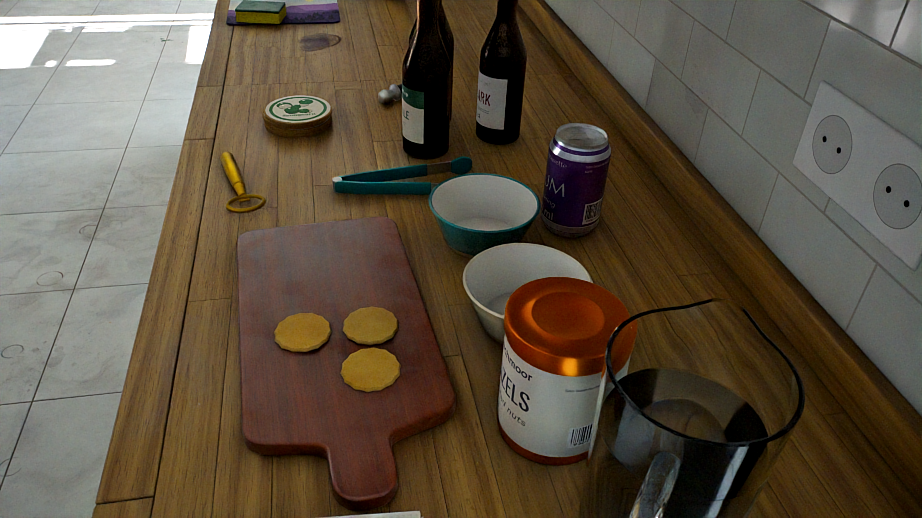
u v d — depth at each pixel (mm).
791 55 675
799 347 673
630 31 1012
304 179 893
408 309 679
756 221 751
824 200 646
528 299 541
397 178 896
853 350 617
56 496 1569
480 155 963
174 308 690
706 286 754
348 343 639
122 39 3741
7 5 4081
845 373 615
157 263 745
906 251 556
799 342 673
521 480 549
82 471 1623
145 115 3054
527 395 528
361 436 556
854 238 613
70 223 2395
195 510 517
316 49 1244
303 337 636
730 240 774
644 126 958
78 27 3852
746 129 756
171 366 629
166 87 3289
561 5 1282
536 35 1349
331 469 532
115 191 2565
